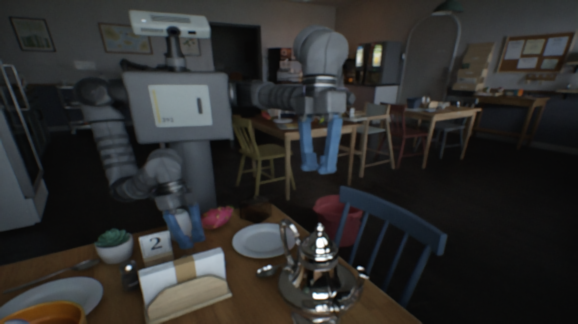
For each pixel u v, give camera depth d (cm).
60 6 498.6
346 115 320.0
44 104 529.1
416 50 578.3
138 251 91.7
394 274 182.7
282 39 692.4
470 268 189.6
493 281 179.3
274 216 111.5
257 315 68.8
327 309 58.1
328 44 53.7
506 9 452.8
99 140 100.9
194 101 106.4
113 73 559.5
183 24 98.0
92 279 78.2
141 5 546.8
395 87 624.8
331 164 57.5
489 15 471.5
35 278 81.6
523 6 436.3
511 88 465.3
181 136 110.0
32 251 206.9
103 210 260.5
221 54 899.0
